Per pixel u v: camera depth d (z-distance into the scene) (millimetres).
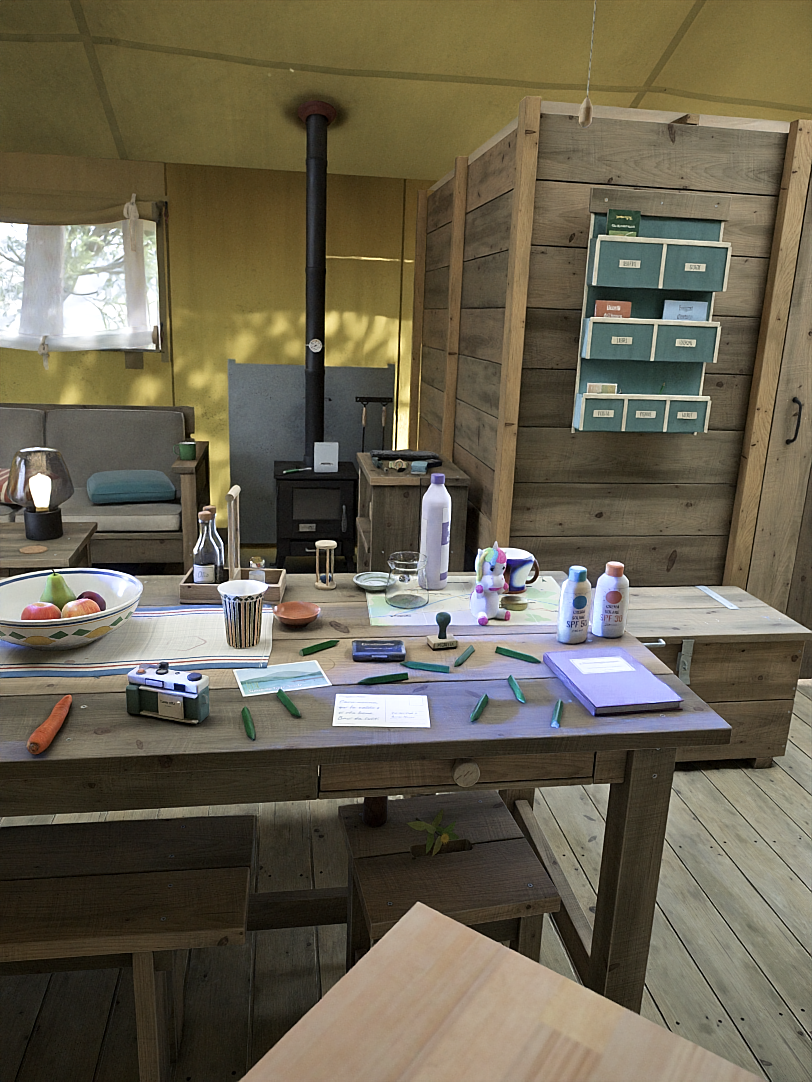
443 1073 476
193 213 4320
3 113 3821
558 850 2145
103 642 1477
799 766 2607
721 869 2096
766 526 2990
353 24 3290
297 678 1362
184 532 3906
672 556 3017
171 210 4301
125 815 2221
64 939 1192
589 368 2713
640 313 2690
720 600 2708
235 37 3360
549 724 1243
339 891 1694
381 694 1319
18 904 1256
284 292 4498
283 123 3922
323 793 1249
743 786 2480
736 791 2452
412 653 1485
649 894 1373
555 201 2613
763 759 2575
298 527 4062
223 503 4759
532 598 1804
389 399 4546
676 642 2396
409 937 579
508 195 2845
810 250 2738
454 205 3484
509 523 2828
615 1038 504
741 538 2984
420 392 4641
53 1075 1466
